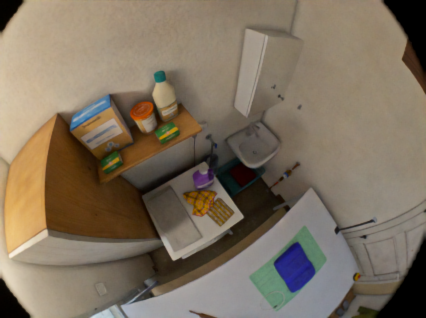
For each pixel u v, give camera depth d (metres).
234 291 0.662
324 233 0.799
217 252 1.498
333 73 0.555
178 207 0.977
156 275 1.324
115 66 0.397
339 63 0.477
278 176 1.614
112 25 0.273
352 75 0.436
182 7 0.338
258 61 0.596
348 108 0.569
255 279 0.697
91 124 0.404
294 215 0.917
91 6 0.170
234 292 0.658
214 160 1.444
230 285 0.690
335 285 0.500
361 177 0.607
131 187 0.970
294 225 0.876
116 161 0.514
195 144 1.116
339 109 0.638
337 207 0.894
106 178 0.511
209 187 1.076
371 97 0.374
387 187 0.372
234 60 0.672
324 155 0.908
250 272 0.731
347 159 0.705
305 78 0.772
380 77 0.253
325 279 0.574
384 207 0.390
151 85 0.553
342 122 0.655
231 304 0.606
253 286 0.670
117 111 0.491
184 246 0.840
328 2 0.246
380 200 0.436
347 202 0.773
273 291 0.624
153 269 1.281
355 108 0.518
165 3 0.299
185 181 1.104
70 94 0.349
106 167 0.500
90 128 0.412
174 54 0.494
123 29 0.307
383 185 0.410
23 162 0.232
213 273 0.743
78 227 0.264
